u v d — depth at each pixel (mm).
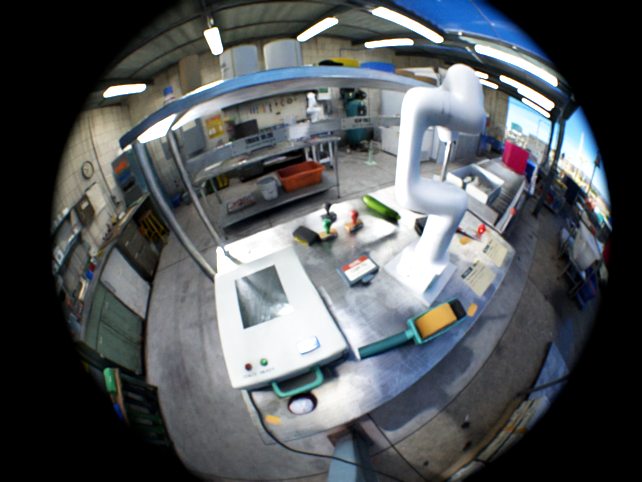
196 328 1151
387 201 812
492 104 4277
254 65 241
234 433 503
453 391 662
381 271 529
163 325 1099
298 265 361
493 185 783
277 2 602
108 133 772
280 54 239
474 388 609
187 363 875
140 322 943
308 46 2391
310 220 745
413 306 429
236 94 239
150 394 428
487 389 547
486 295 397
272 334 252
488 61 1136
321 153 3222
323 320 270
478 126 202
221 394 745
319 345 233
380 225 688
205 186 3115
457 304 356
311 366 224
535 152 2685
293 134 527
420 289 441
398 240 620
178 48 734
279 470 299
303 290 316
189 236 2175
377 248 601
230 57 195
